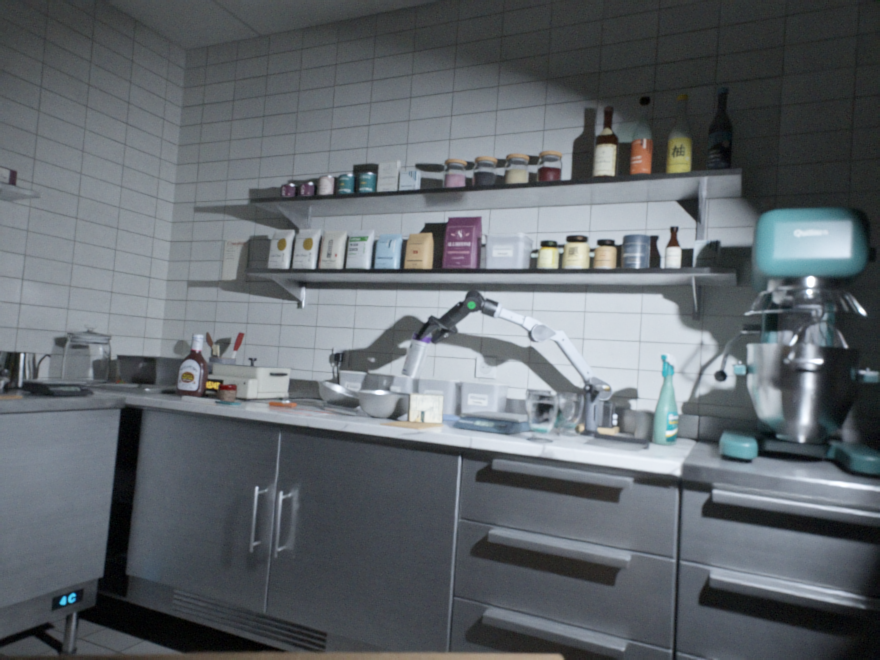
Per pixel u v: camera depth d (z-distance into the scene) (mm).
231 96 3175
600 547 1602
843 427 1982
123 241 3040
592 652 1592
